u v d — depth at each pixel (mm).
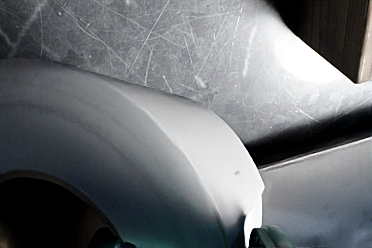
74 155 104
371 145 350
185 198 98
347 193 406
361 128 319
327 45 211
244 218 124
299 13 236
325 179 378
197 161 100
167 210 101
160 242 106
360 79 192
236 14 228
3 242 151
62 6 206
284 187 375
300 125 313
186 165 95
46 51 223
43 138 106
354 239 496
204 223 99
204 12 224
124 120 95
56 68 97
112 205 106
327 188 391
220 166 120
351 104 306
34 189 152
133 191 102
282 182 368
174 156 95
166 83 256
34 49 221
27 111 104
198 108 161
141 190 101
